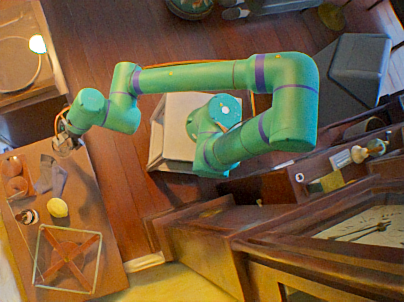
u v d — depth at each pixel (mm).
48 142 1442
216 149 1162
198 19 2184
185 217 1638
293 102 702
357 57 1457
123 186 2144
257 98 2198
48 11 2264
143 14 2258
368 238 468
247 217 1003
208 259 1084
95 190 1422
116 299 1411
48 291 1382
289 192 1276
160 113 1895
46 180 1423
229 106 1291
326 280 392
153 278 1570
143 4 2267
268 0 1863
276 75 749
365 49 1438
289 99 709
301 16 2265
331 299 370
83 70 2218
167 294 1255
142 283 1544
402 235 412
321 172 1224
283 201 1344
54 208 1345
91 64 2222
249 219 957
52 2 2271
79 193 1421
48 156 1422
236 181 1785
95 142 2172
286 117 709
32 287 1384
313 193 1205
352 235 517
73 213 1413
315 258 381
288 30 2251
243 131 934
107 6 2265
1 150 1801
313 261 379
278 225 662
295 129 691
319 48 2239
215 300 1019
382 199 608
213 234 1015
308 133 684
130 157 2162
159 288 1372
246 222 927
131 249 2107
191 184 2144
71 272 1374
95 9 2263
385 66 1382
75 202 1417
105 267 1391
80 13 2261
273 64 750
